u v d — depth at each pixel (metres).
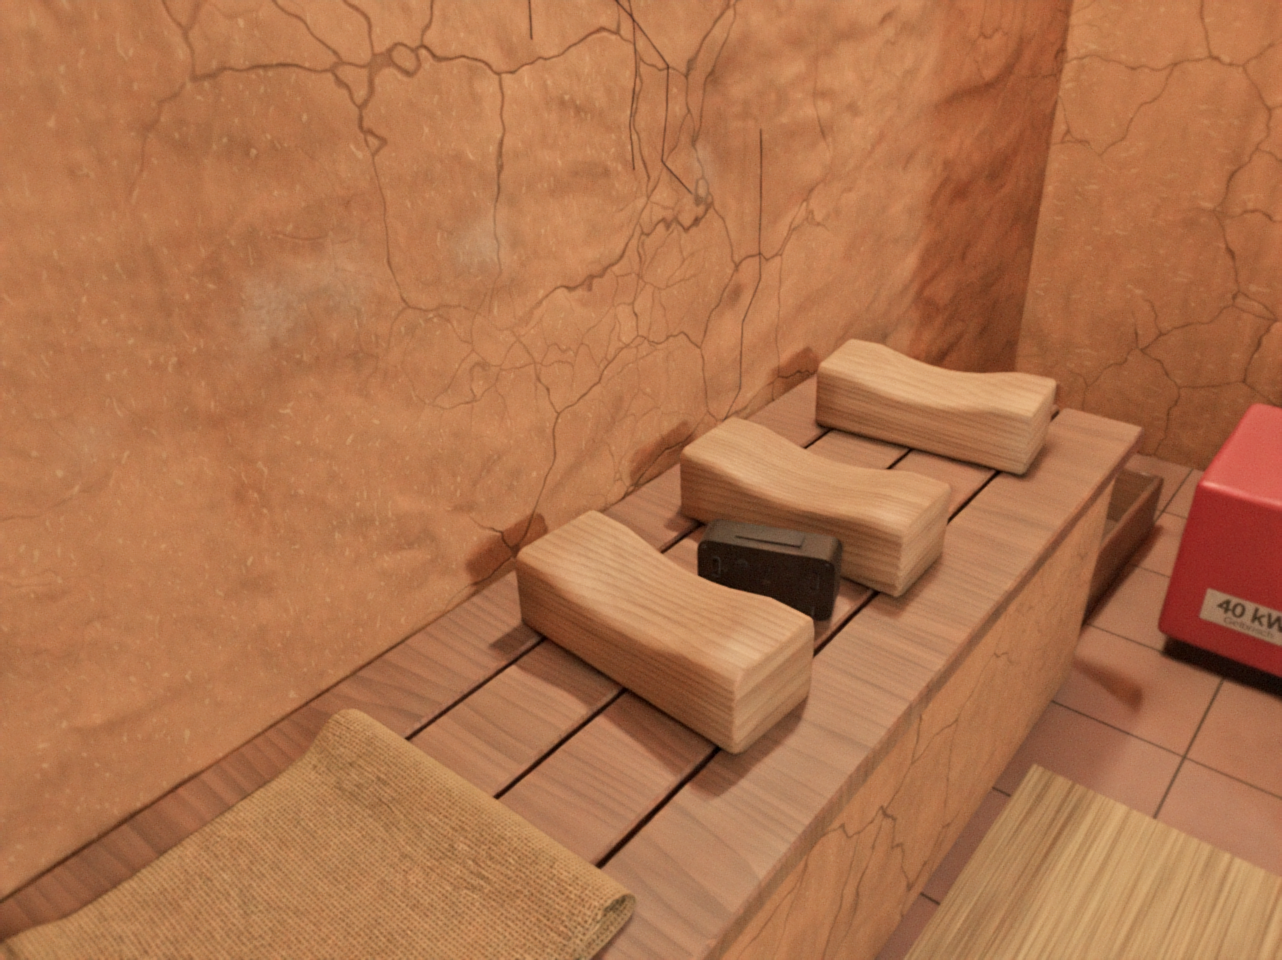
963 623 0.943
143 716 0.770
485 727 0.848
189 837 0.752
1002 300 1.949
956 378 1.233
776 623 0.818
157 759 0.792
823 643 0.936
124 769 0.772
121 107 0.627
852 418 1.249
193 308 0.702
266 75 0.692
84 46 0.601
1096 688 1.449
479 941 0.665
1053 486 1.144
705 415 1.252
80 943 0.670
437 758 0.820
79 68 0.602
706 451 1.068
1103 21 1.745
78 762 0.740
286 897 0.701
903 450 1.230
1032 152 1.835
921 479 1.003
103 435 0.680
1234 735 1.362
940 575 1.008
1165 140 1.760
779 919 0.807
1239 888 1.158
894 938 1.121
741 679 0.769
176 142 0.659
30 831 0.728
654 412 1.165
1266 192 1.696
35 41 0.581
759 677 0.788
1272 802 1.263
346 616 0.897
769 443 1.090
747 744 0.811
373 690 0.893
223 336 0.725
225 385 0.738
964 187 1.652
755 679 0.784
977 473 1.175
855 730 0.830
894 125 1.399
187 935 0.679
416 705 0.874
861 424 1.246
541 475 1.045
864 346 1.288
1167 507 1.846
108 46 0.611
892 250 1.514
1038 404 1.137
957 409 1.167
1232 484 1.341
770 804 0.767
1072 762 1.331
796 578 0.936
